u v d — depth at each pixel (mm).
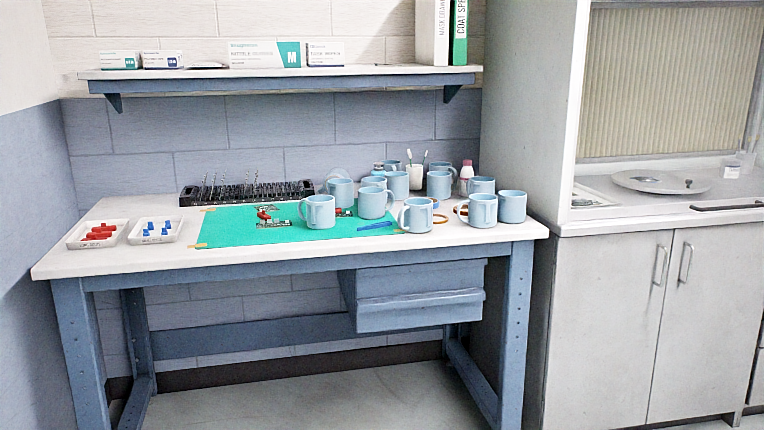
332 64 1948
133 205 2006
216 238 1657
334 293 2430
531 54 1841
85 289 1528
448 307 1835
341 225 1762
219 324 2340
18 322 1573
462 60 1971
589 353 1902
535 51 1813
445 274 1799
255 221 1809
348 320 2442
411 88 2243
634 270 1842
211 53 2060
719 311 1961
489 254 1745
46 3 1915
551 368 1889
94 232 1671
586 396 1952
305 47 2119
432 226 1707
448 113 2303
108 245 1595
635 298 1875
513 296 1802
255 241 1629
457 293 1809
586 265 1800
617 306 1870
